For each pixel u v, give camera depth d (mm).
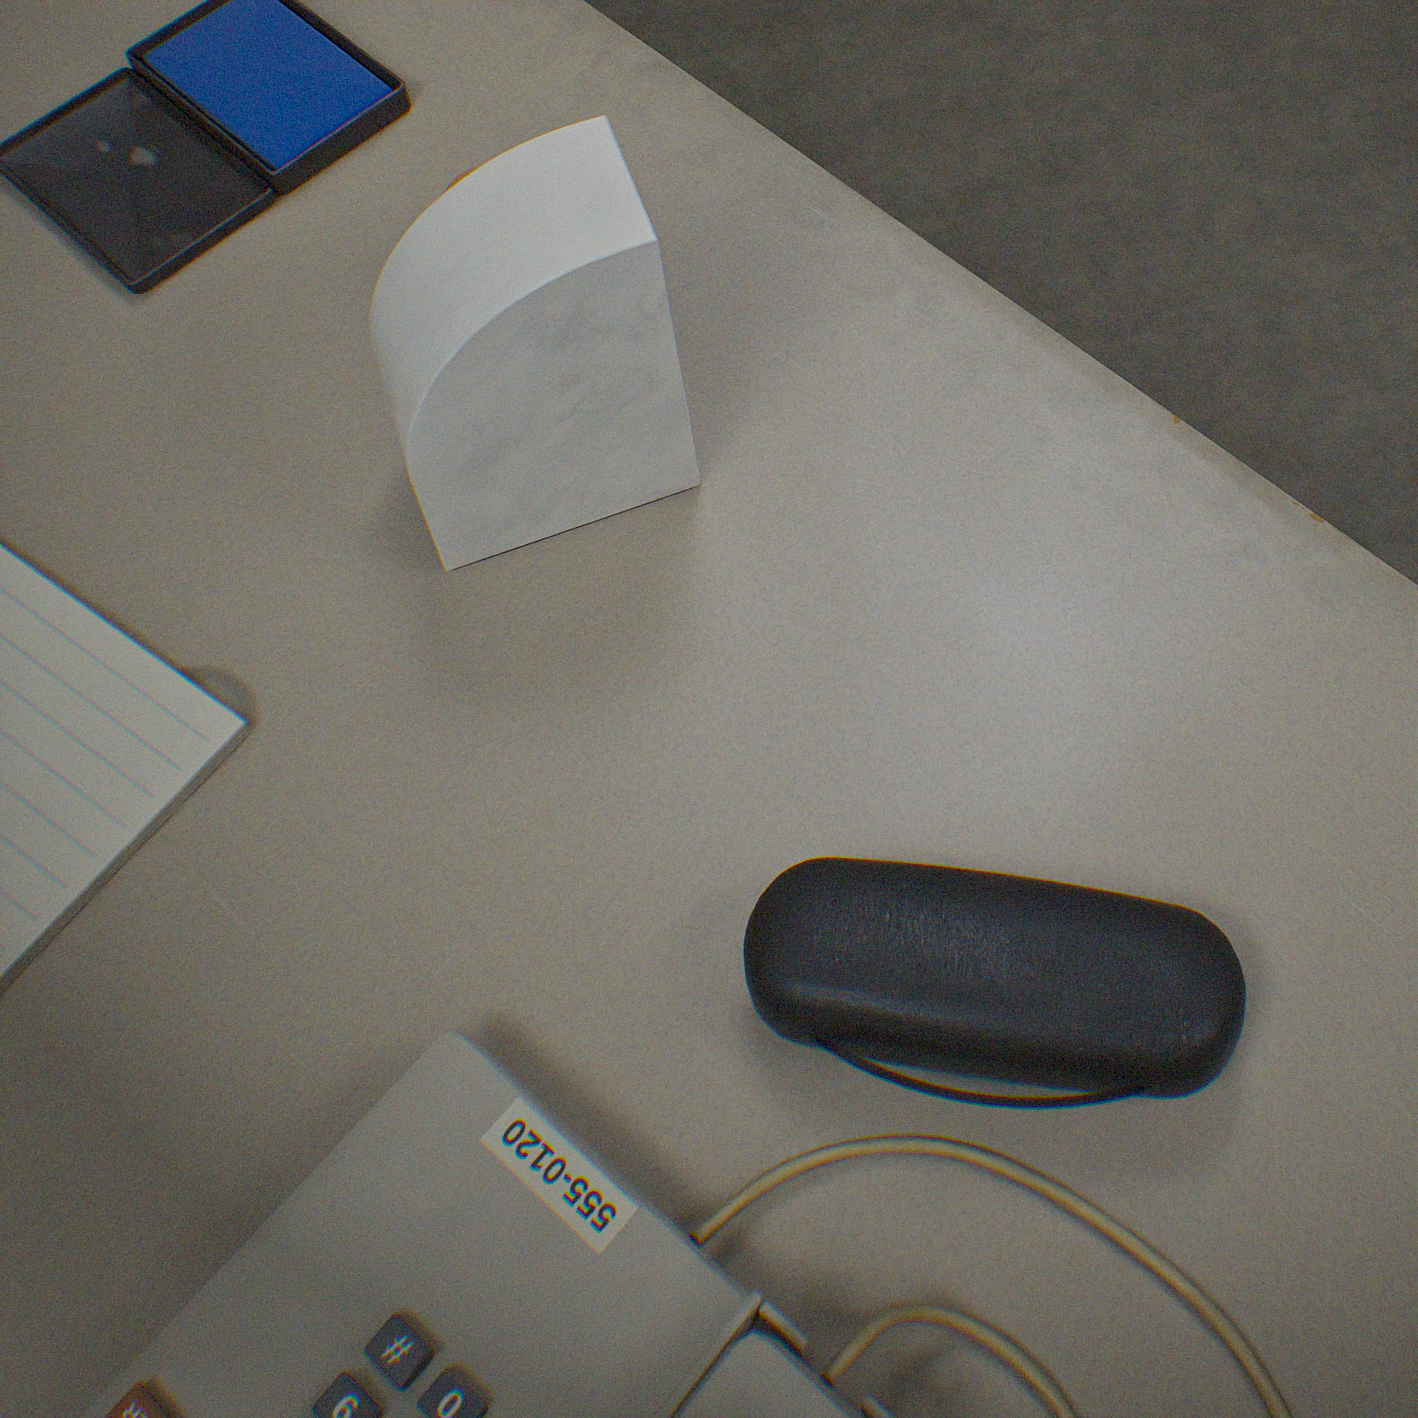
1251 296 1999
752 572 753
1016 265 2021
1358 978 661
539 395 693
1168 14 2245
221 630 736
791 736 712
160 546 758
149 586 747
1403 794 701
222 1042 645
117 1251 606
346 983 657
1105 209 2068
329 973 659
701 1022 650
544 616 741
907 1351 592
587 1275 574
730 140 887
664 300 682
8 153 874
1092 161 2108
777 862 683
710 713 717
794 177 874
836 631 738
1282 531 766
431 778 701
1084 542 762
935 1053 615
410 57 917
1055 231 2049
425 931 668
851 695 722
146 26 928
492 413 690
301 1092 635
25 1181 618
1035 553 759
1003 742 711
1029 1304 600
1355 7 2255
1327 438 1895
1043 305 1990
